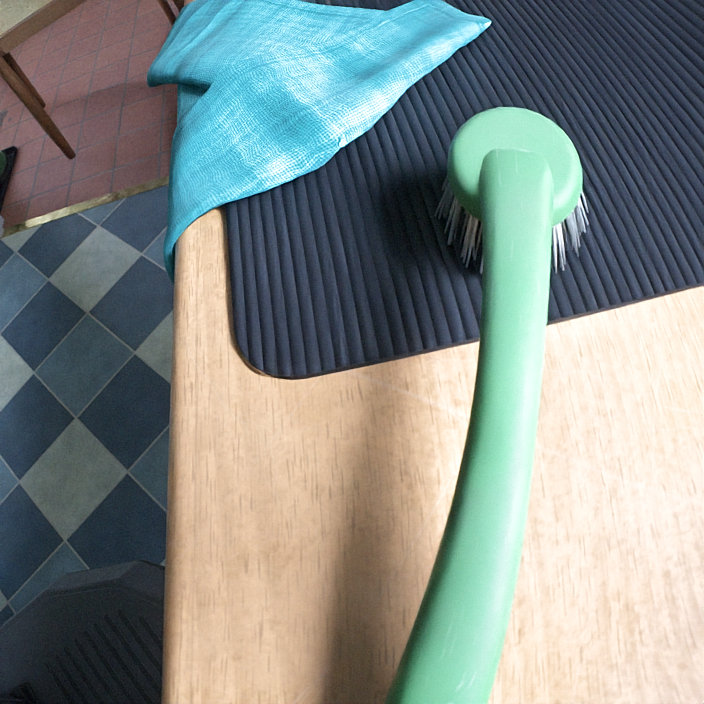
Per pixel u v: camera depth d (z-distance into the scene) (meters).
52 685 0.825
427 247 0.185
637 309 0.146
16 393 1.496
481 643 0.107
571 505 0.133
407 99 0.218
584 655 0.113
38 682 0.836
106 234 1.634
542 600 0.125
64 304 1.573
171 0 2.177
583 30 0.198
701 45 0.170
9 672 0.862
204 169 0.241
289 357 0.188
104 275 1.562
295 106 0.223
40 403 1.448
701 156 0.151
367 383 0.176
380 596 0.146
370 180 0.207
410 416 0.166
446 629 0.111
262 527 0.169
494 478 0.116
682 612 0.106
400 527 0.152
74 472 1.315
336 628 0.146
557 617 0.121
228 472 0.181
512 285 0.127
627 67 0.180
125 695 0.776
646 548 0.117
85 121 1.957
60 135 1.800
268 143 0.223
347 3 0.264
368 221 0.199
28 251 1.742
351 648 0.142
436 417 0.162
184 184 0.245
